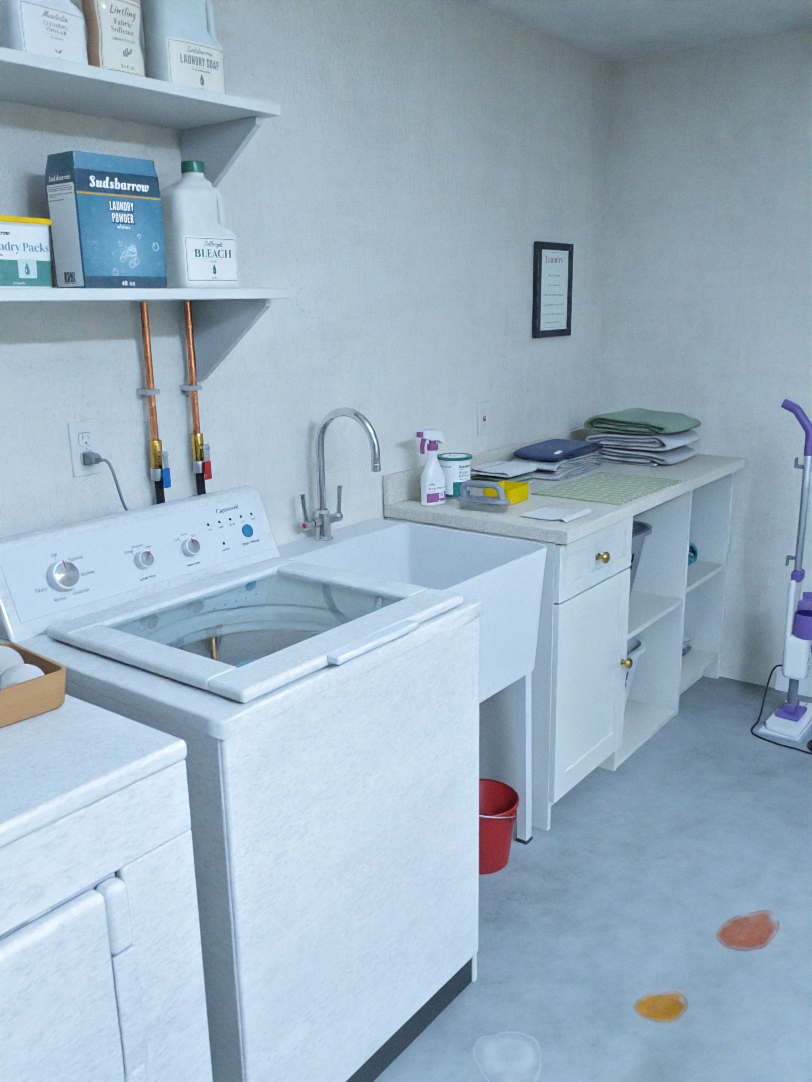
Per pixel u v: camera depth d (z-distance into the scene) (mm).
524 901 2429
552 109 3294
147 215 1815
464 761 1922
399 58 2622
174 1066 1376
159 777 1274
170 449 2186
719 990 2107
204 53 1880
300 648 1563
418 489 2948
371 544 2638
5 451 1864
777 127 3281
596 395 3881
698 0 2852
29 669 1378
